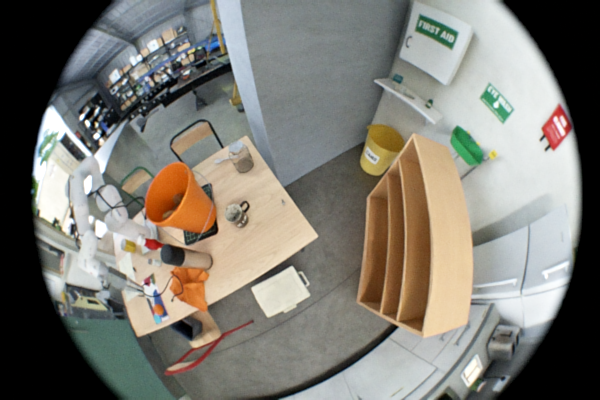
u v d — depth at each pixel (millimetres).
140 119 1572
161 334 799
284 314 1091
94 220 786
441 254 457
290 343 970
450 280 406
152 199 450
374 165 1514
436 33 388
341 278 1230
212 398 502
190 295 506
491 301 342
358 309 1104
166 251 356
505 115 358
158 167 1428
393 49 790
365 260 1215
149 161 1245
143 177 820
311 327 1042
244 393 638
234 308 1085
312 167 1628
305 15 400
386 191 1327
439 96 789
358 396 387
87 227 177
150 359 459
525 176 345
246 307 1099
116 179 674
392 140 1486
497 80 277
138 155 1039
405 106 1131
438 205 547
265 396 648
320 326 1046
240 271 586
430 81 772
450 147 947
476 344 215
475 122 627
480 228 903
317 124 1134
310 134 1184
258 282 1204
